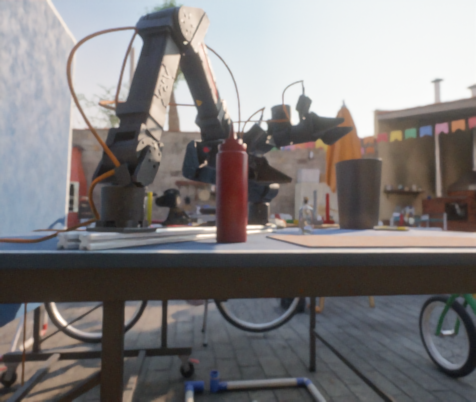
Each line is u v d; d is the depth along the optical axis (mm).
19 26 1269
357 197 1436
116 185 466
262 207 970
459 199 7423
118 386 529
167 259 404
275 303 3241
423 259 449
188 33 596
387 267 538
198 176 1094
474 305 1619
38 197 1477
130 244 466
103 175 473
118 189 465
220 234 568
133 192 474
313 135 854
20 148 1308
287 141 940
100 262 393
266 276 511
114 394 527
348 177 1451
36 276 467
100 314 2808
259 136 801
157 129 534
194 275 496
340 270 527
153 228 502
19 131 1296
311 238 668
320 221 1488
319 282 522
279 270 514
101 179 475
